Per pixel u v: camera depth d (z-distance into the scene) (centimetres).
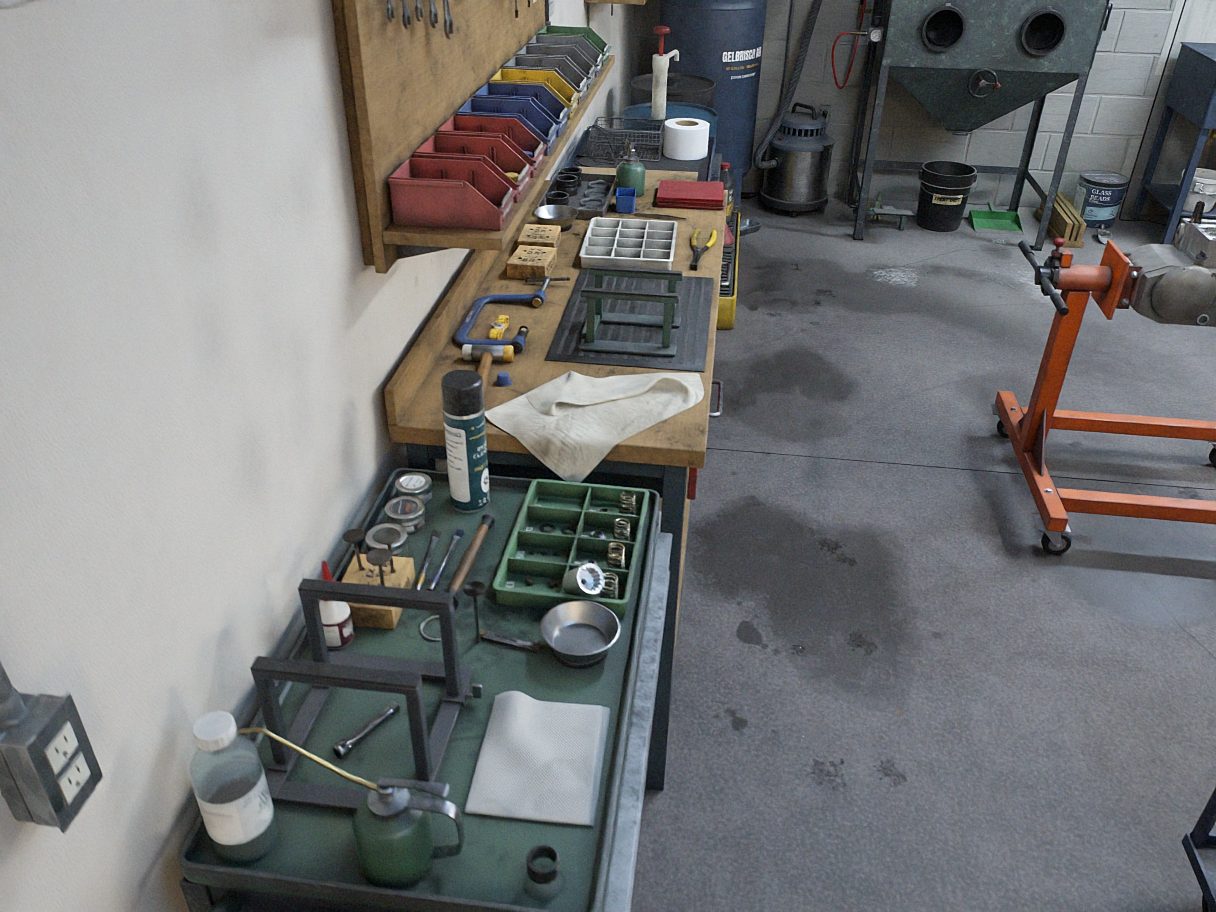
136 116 95.3
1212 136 466.0
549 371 188.5
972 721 234.3
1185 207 486.6
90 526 93.5
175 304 104.9
